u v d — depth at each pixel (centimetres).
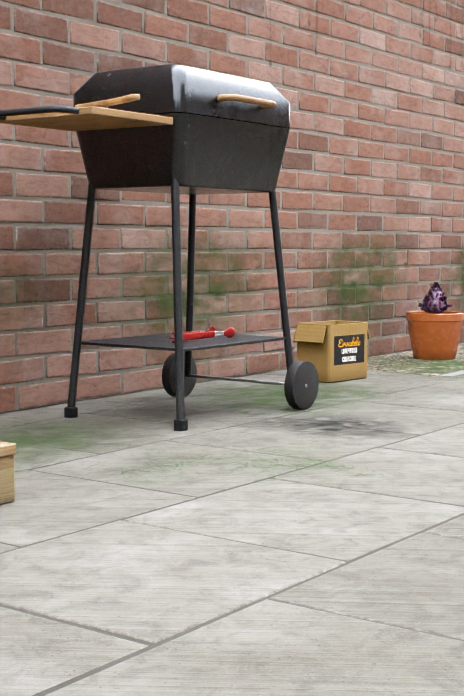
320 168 462.7
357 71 482.3
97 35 356.4
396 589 164.5
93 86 313.8
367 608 155.9
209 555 181.8
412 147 524.6
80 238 355.0
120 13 364.2
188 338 323.3
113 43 362.4
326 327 405.7
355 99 482.2
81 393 358.9
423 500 222.6
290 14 440.0
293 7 441.9
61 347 350.9
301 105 449.1
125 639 143.9
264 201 432.6
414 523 203.8
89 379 361.5
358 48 481.8
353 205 485.1
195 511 212.0
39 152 339.4
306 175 454.9
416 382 410.9
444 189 552.2
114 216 366.6
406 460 262.7
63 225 349.2
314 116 457.7
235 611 155.0
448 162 554.2
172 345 312.8
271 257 438.6
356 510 213.4
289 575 171.1
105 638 144.0
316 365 409.7
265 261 435.6
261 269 433.9
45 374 346.4
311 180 457.9
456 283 567.8
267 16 427.8
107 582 167.1
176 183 302.6
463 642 142.5
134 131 306.1
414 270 531.7
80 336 322.5
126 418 323.5
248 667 134.0
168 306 390.0
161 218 385.3
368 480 240.4
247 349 429.2
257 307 432.8
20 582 166.9
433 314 485.1
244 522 203.9
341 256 479.4
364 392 382.2
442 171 549.9
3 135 327.8
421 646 141.0
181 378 302.1
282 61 437.6
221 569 174.0
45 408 343.0
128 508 214.3
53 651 139.3
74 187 351.6
